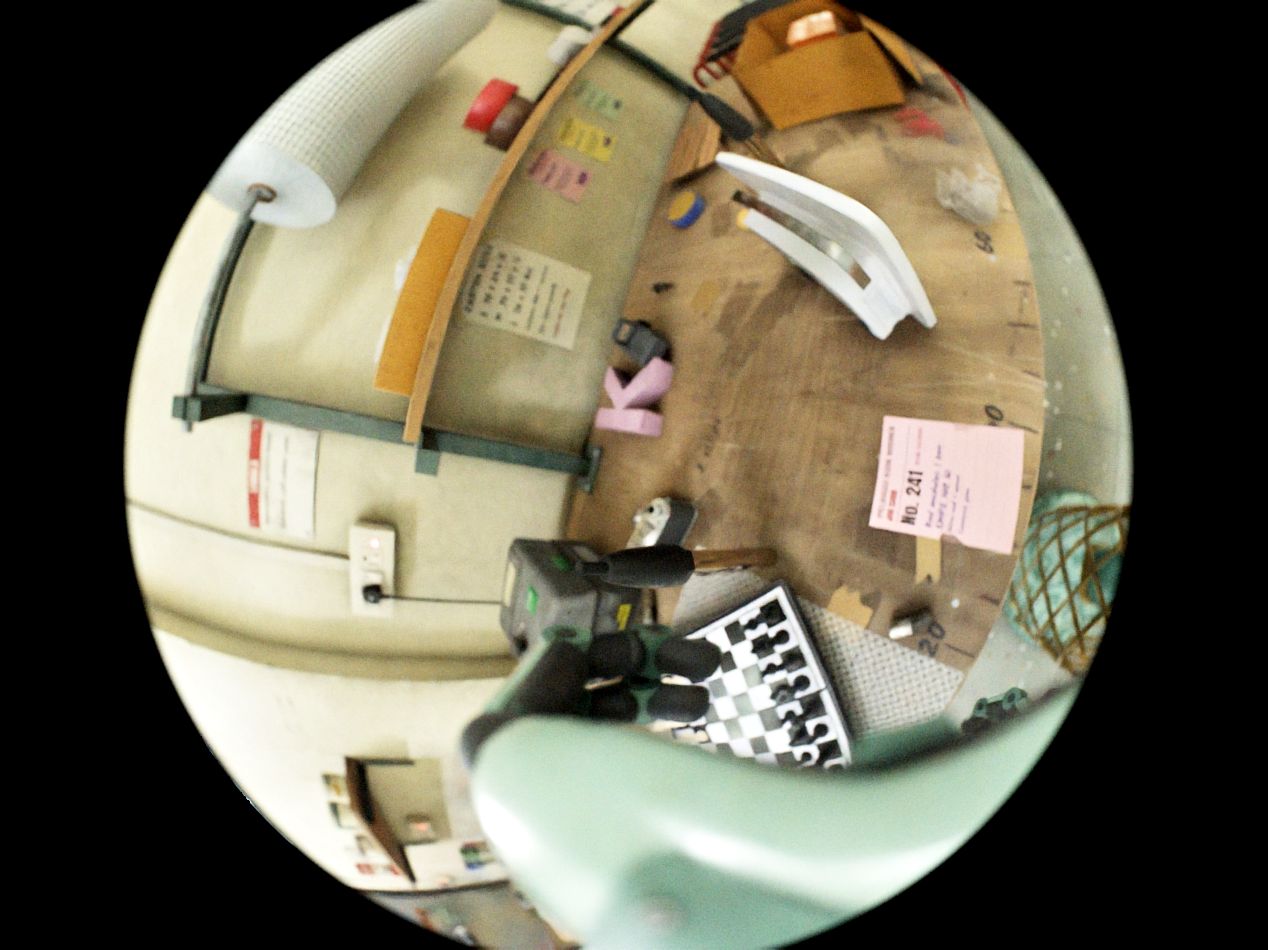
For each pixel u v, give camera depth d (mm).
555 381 667
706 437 464
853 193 294
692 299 526
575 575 488
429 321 329
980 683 461
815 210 200
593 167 582
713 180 518
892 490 257
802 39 221
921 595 218
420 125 352
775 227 267
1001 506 169
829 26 161
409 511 550
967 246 184
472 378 572
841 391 317
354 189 337
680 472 494
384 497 517
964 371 206
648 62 492
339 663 454
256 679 295
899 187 238
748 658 323
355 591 470
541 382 651
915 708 185
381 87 156
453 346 538
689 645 81
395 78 162
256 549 357
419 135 362
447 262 321
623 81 530
